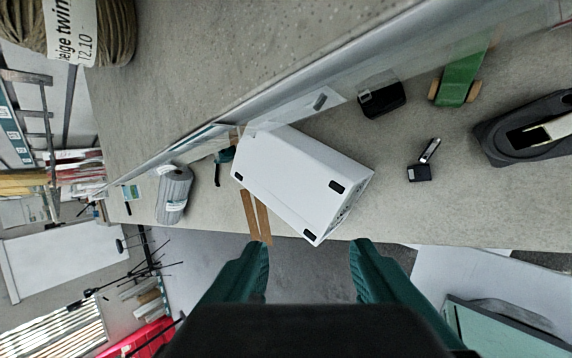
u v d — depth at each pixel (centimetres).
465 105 29.2
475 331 28.9
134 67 14.9
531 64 24.6
